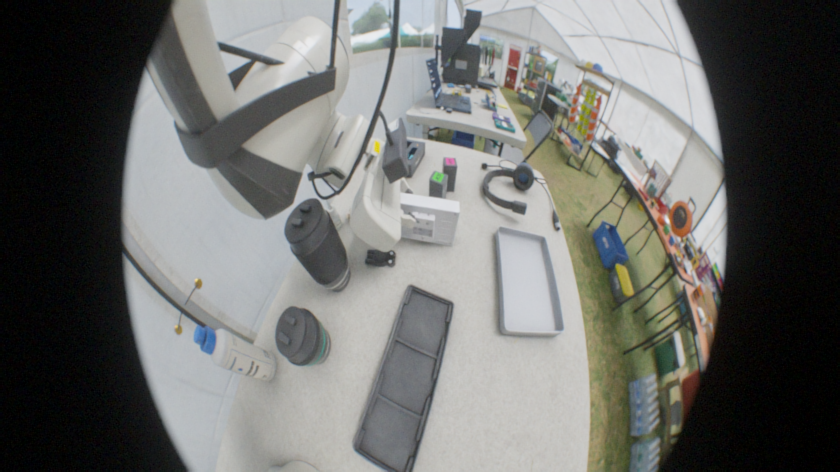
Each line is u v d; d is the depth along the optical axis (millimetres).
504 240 359
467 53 1231
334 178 204
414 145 536
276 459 89
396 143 213
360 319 263
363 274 315
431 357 227
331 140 185
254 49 152
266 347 199
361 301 283
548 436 131
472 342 244
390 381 203
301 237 176
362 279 309
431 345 237
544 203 447
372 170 245
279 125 82
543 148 2463
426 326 255
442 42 939
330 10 295
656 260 918
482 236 373
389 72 112
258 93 64
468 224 394
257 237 269
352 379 204
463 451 146
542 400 170
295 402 161
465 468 130
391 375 209
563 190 1745
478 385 203
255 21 125
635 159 1657
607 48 1782
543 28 3896
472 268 326
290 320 164
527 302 271
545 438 131
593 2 1144
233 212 198
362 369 215
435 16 1231
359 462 130
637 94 1476
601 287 934
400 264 331
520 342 235
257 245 270
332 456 127
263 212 90
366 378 208
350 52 443
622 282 765
